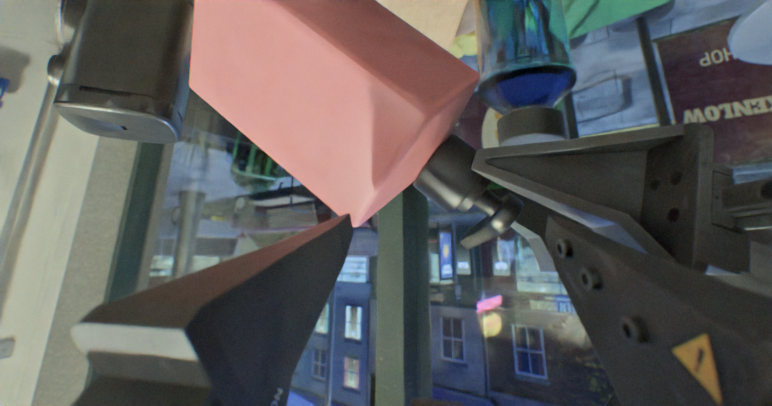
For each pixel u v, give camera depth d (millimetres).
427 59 162
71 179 1315
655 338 71
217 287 77
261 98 162
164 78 234
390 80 130
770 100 1474
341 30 142
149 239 1323
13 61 1237
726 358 55
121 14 230
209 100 183
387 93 128
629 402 82
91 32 222
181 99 254
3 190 1168
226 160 4767
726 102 1553
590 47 2161
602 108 3048
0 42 1217
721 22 1624
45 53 1311
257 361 86
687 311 62
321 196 170
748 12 837
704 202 117
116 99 217
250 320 83
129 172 1305
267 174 2207
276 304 92
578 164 151
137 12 235
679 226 121
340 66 133
